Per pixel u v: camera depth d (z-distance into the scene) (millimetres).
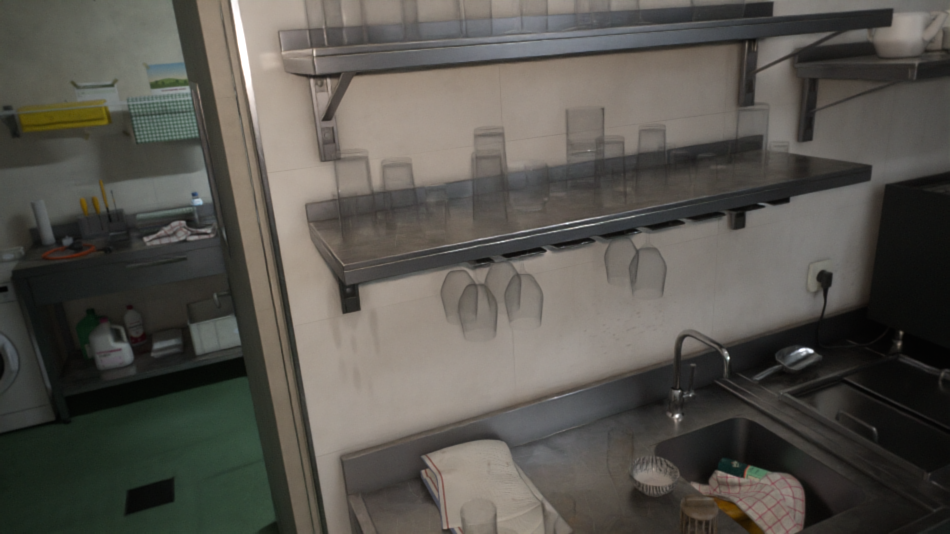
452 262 1058
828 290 1924
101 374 3672
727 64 1556
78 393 3558
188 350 3898
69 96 3663
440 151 1332
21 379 3470
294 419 1481
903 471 1392
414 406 1474
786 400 1664
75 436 3449
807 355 1846
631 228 1182
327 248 1087
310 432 1389
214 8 1240
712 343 1476
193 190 4048
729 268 1742
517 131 1388
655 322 1691
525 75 1360
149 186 3946
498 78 1338
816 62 1579
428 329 1434
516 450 1571
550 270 1518
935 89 1867
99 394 3874
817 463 1465
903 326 1861
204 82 1456
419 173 1327
